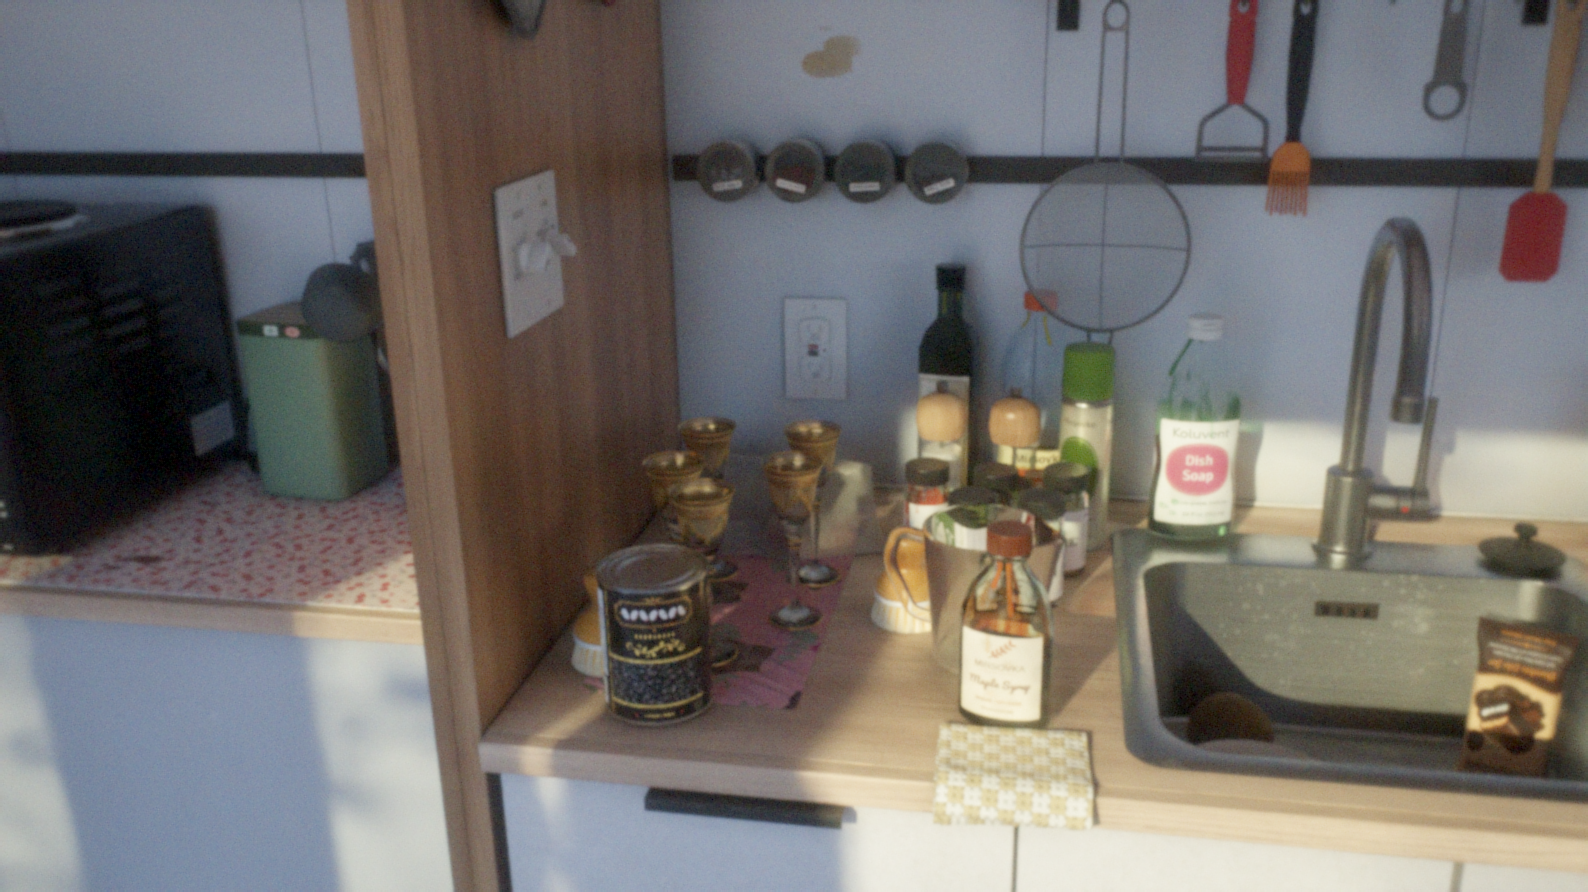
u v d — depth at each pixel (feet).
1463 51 4.019
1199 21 4.319
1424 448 4.219
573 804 3.422
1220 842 3.114
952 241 4.692
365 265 5.137
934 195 4.600
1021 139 4.539
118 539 4.647
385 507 4.894
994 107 4.522
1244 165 4.419
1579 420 4.494
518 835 3.486
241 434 5.074
